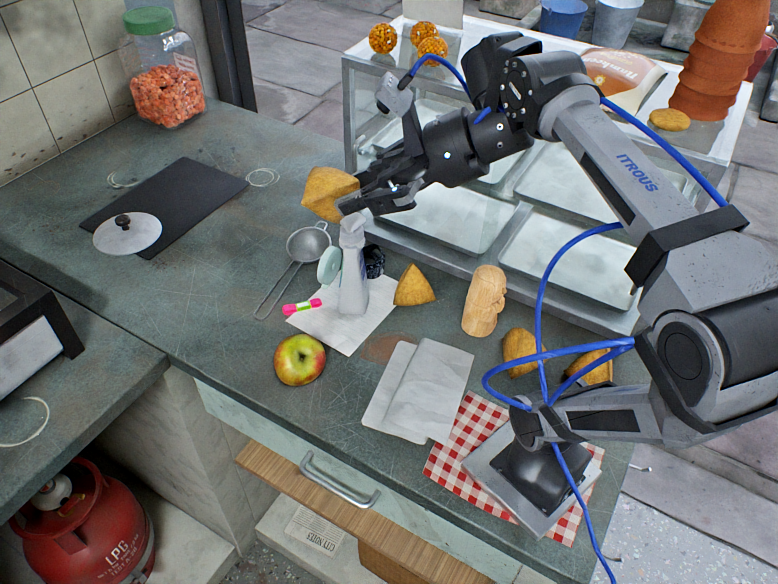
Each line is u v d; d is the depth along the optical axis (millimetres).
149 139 1291
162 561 1415
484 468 737
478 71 579
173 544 1444
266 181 1187
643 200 414
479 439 782
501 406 821
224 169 1215
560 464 607
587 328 920
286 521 1490
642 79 744
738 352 354
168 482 1385
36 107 1158
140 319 922
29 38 1094
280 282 985
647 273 403
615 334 898
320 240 1037
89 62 1219
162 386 956
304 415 805
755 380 366
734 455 1724
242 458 1239
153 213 1105
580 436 562
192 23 1423
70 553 1142
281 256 1031
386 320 930
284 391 832
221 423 1137
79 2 1151
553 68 493
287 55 3565
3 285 804
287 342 809
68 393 823
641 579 1472
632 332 879
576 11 3565
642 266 406
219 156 1248
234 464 1250
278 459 1239
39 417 795
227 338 898
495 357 882
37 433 778
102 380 840
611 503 725
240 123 1345
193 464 1162
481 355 884
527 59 494
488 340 905
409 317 935
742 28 644
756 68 3169
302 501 1176
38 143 1190
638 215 416
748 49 659
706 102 707
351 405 818
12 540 1442
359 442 778
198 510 1406
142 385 854
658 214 405
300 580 1458
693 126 3062
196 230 1076
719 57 670
